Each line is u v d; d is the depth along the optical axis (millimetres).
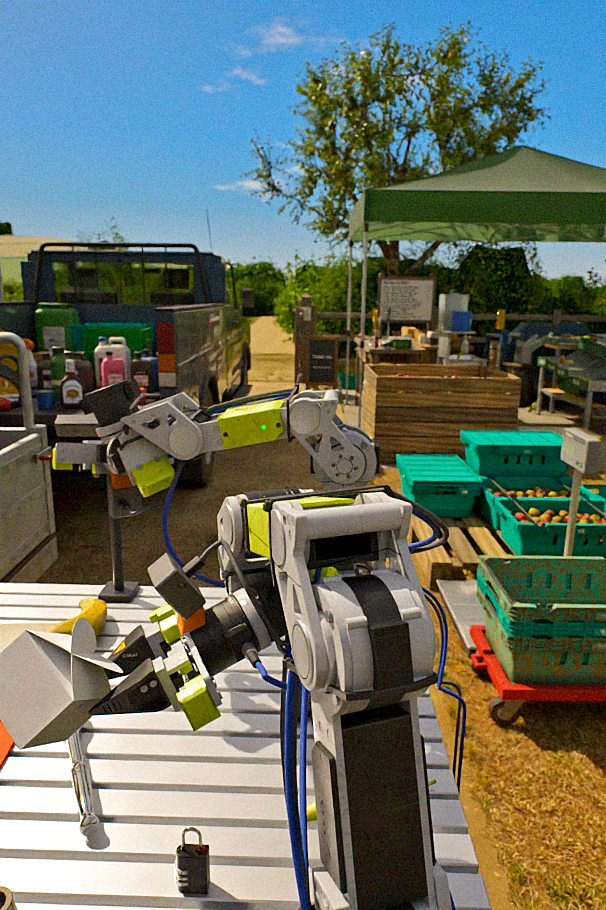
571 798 1797
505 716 2078
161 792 684
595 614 1971
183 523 3939
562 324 8703
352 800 369
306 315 10046
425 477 3646
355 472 755
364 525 390
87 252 5484
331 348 8940
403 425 5291
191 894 568
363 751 373
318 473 772
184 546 3577
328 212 10754
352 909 364
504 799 1794
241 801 673
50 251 5483
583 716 2149
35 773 709
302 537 378
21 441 1909
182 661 504
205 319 4399
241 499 520
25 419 2024
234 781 701
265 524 463
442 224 7811
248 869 594
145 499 4391
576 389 7178
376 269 11434
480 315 10216
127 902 567
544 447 3718
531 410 7962
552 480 3742
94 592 1141
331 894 372
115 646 967
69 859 613
